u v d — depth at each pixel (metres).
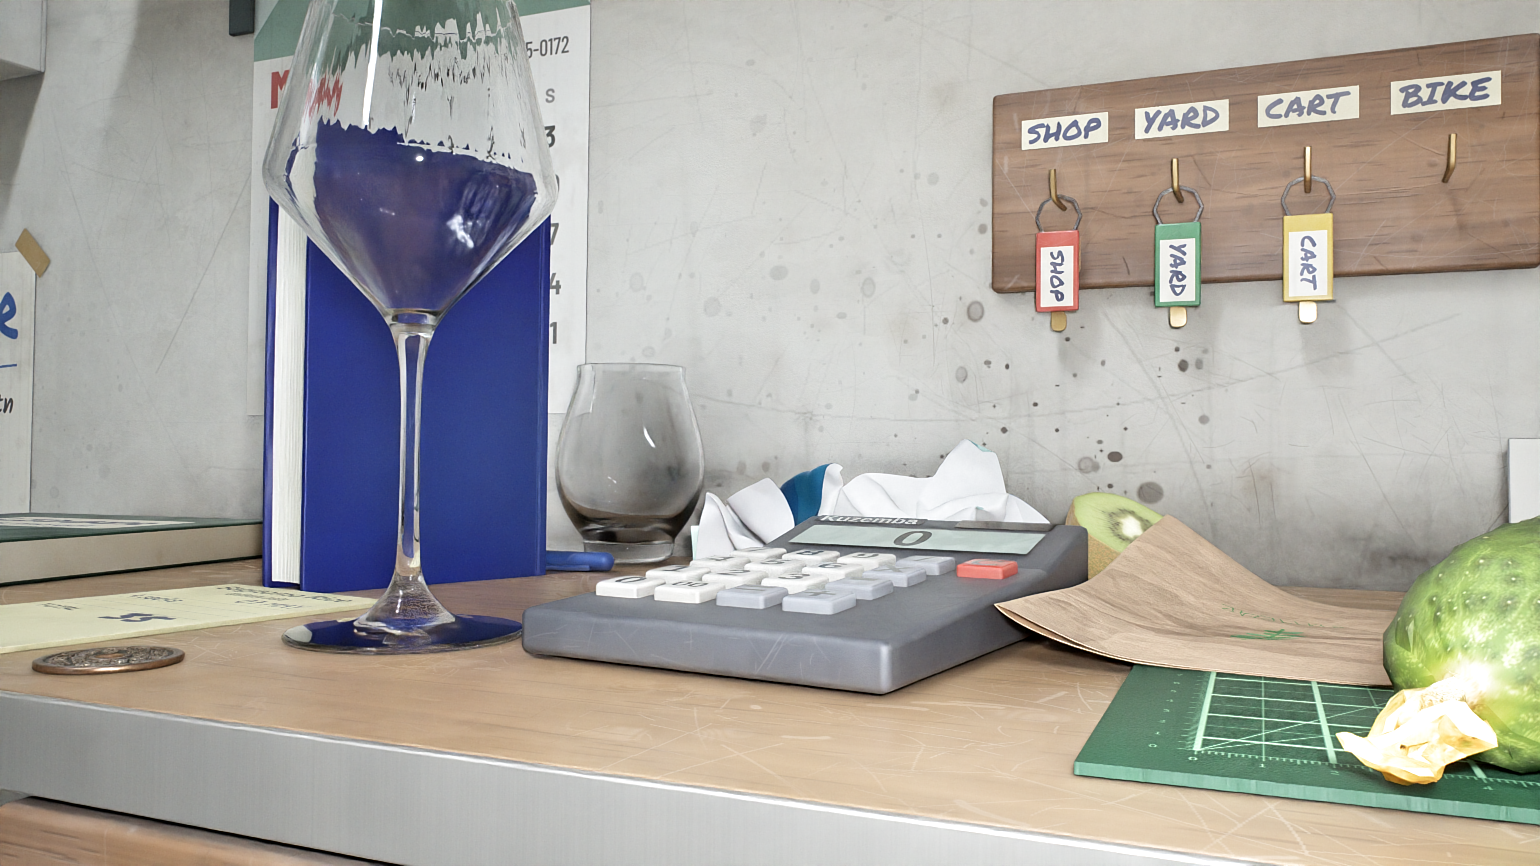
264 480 0.547
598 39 0.782
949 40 0.685
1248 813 0.211
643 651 0.341
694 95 0.752
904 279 0.692
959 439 0.676
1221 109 0.612
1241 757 0.238
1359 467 0.593
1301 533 0.603
